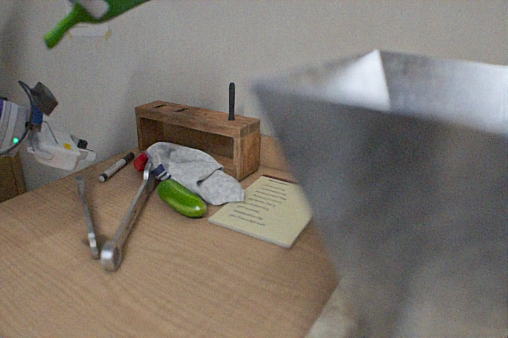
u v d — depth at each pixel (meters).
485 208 0.129
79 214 0.623
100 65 1.052
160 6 0.856
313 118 0.149
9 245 0.529
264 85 0.153
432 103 0.327
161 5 0.853
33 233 0.563
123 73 1.009
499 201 0.124
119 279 0.476
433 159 0.130
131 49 0.959
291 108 0.152
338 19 0.648
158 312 0.426
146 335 0.393
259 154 0.831
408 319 0.191
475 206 0.131
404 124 0.129
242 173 0.756
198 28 0.821
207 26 0.806
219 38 0.801
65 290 0.450
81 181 0.675
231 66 0.811
